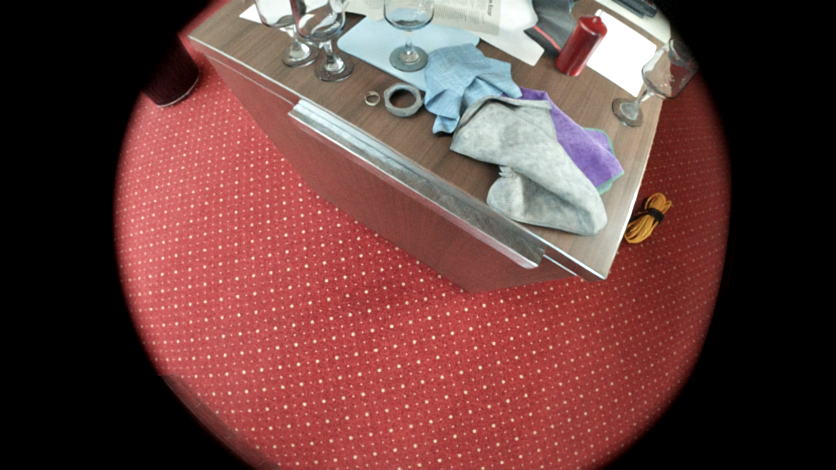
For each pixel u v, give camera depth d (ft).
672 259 3.733
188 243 3.447
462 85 1.280
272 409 2.891
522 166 1.084
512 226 1.171
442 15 1.502
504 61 1.429
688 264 3.720
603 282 3.578
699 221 3.968
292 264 3.451
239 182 3.768
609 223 1.159
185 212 3.582
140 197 3.608
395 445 2.856
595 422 2.997
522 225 1.135
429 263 3.309
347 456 2.782
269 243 3.519
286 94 1.359
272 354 3.094
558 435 2.946
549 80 1.405
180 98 4.084
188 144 3.930
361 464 2.762
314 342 3.172
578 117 1.336
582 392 3.118
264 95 1.566
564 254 1.112
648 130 1.346
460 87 1.272
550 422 2.996
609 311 3.455
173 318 3.119
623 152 1.286
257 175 3.816
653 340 3.345
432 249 2.519
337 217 3.681
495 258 1.676
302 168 2.834
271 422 2.841
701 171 4.298
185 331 3.085
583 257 1.104
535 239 1.149
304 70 1.344
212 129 4.032
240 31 1.435
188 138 3.964
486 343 3.272
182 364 2.947
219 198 3.676
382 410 2.975
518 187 1.090
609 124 1.337
